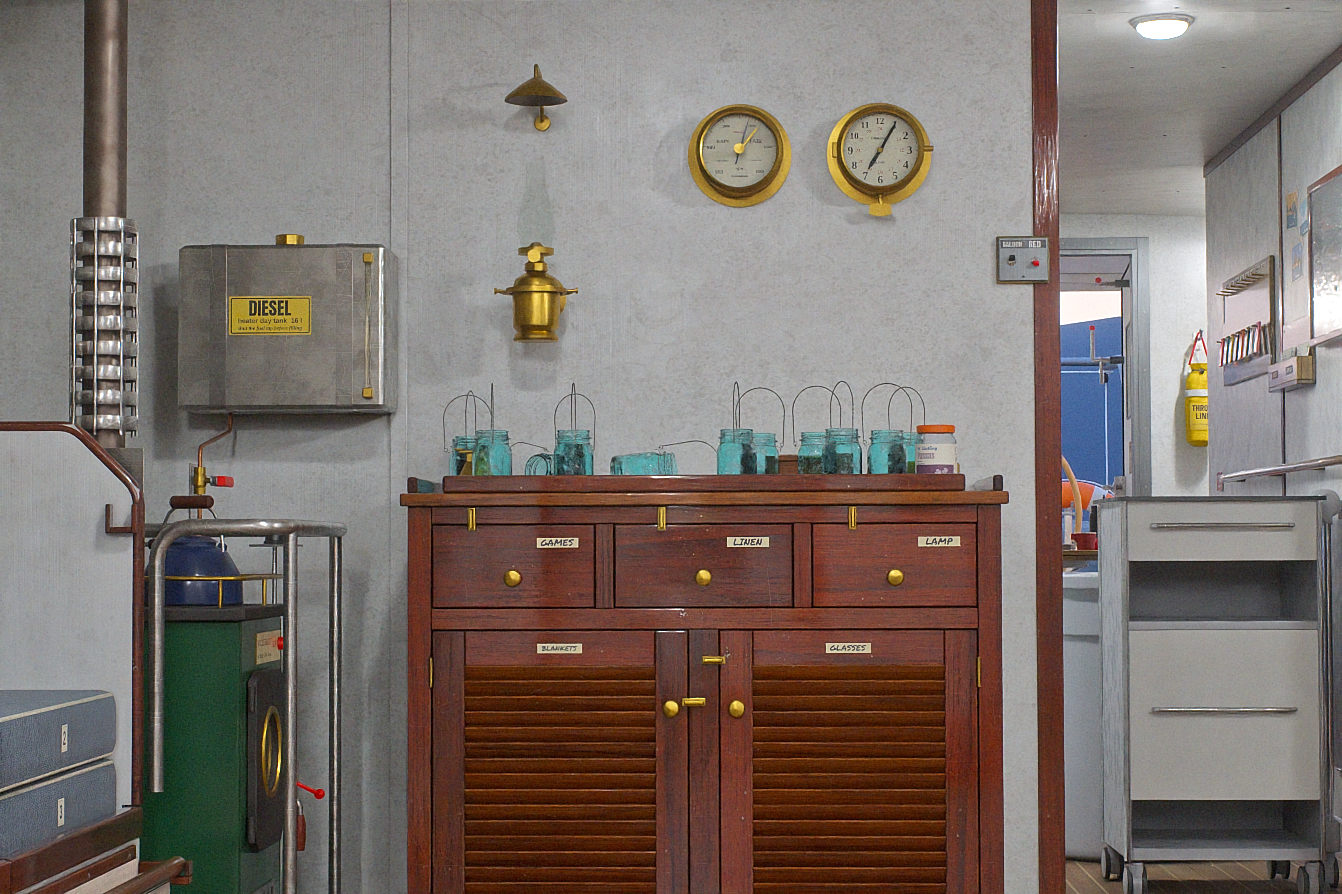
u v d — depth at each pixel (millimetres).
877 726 4254
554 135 4755
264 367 4586
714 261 4734
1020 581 4689
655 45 4755
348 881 4712
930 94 4732
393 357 4678
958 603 4244
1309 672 5471
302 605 4736
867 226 4726
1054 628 4677
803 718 4250
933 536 4250
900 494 4240
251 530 3834
